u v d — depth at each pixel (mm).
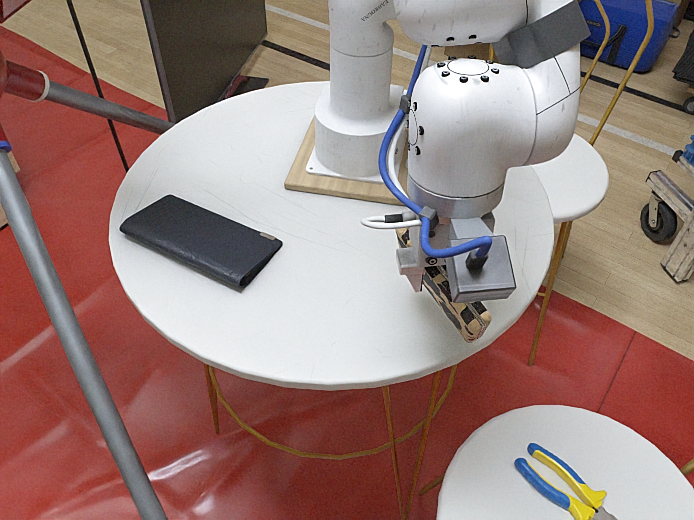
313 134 864
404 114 440
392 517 1180
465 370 1429
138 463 661
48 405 1345
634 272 1664
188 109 1898
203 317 639
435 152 400
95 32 2703
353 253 710
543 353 1465
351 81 704
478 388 1394
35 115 2202
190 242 692
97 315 1533
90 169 1969
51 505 1183
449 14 374
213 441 1291
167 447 1279
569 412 847
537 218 759
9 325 1505
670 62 2570
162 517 665
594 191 1203
